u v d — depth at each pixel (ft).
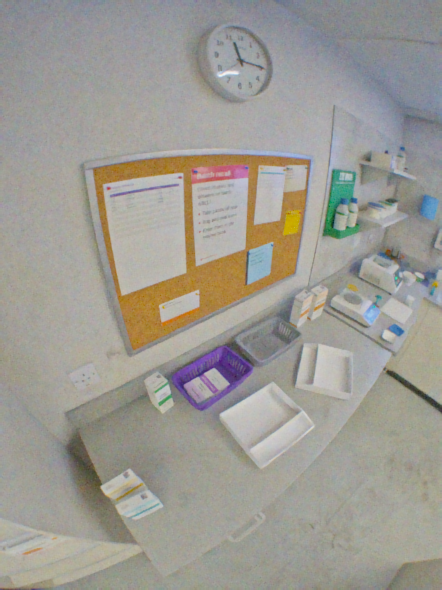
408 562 2.146
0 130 0.862
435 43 0.851
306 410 2.700
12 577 1.132
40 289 1.601
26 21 0.446
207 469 2.156
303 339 3.696
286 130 2.332
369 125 3.332
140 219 1.864
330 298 4.609
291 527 3.502
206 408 2.718
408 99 3.086
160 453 2.279
